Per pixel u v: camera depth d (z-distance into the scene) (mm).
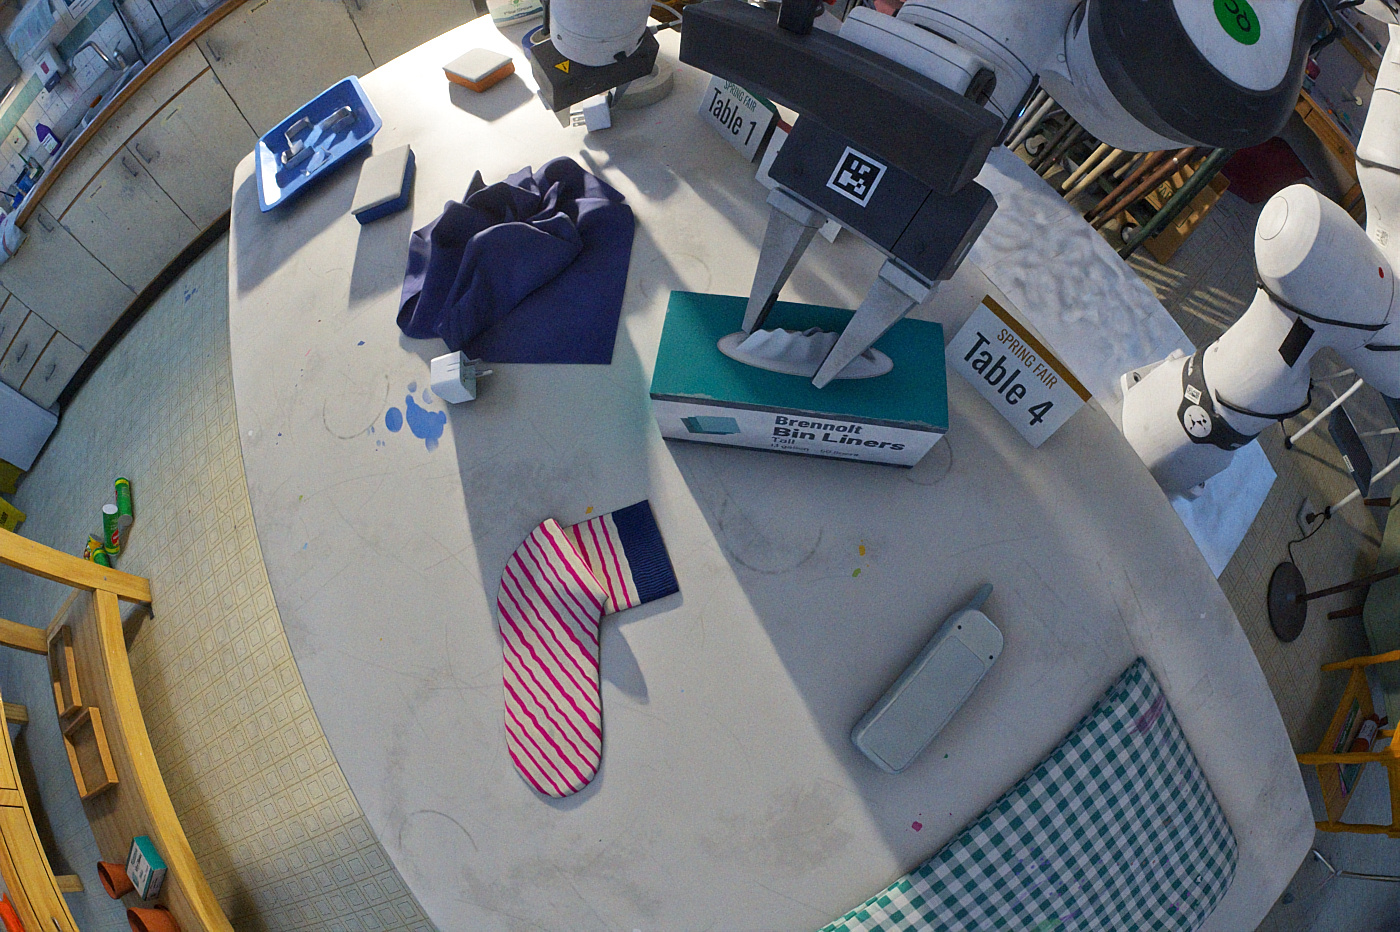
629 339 468
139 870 491
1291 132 1400
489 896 300
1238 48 92
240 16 951
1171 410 464
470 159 574
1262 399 339
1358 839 548
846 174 267
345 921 777
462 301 454
